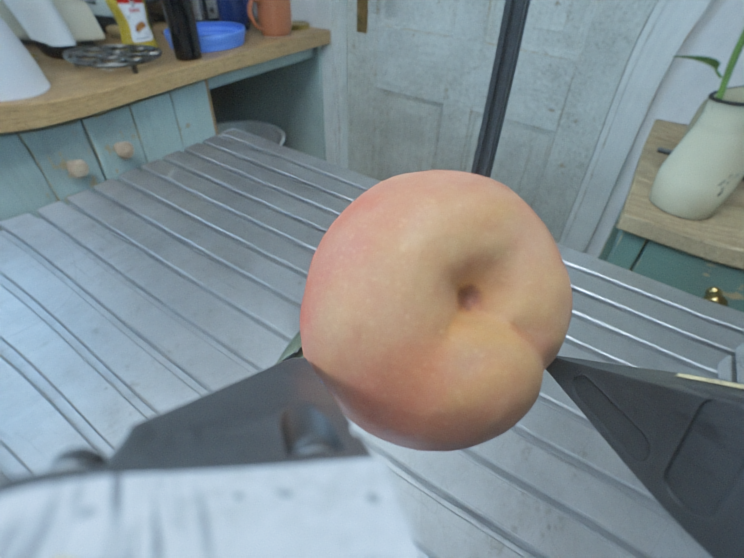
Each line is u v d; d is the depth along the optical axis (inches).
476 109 40.81
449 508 11.90
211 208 22.64
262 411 2.61
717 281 22.38
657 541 10.98
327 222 22.02
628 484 12.03
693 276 22.93
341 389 4.01
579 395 4.85
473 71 38.94
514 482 12.43
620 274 19.47
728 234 21.77
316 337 4.09
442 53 39.63
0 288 17.42
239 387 3.13
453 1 36.84
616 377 4.33
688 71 29.31
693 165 21.30
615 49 31.73
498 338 3.67
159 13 44.54
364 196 4.34
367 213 4.00
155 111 32.05
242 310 17.08
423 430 3.82
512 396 3.65
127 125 30.60
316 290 4.18
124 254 19.42
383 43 42.40
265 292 17.78
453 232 3.59
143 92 29.30
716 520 3.44
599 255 38.39
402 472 12.66
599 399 4.56
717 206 22.20
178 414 2.47
